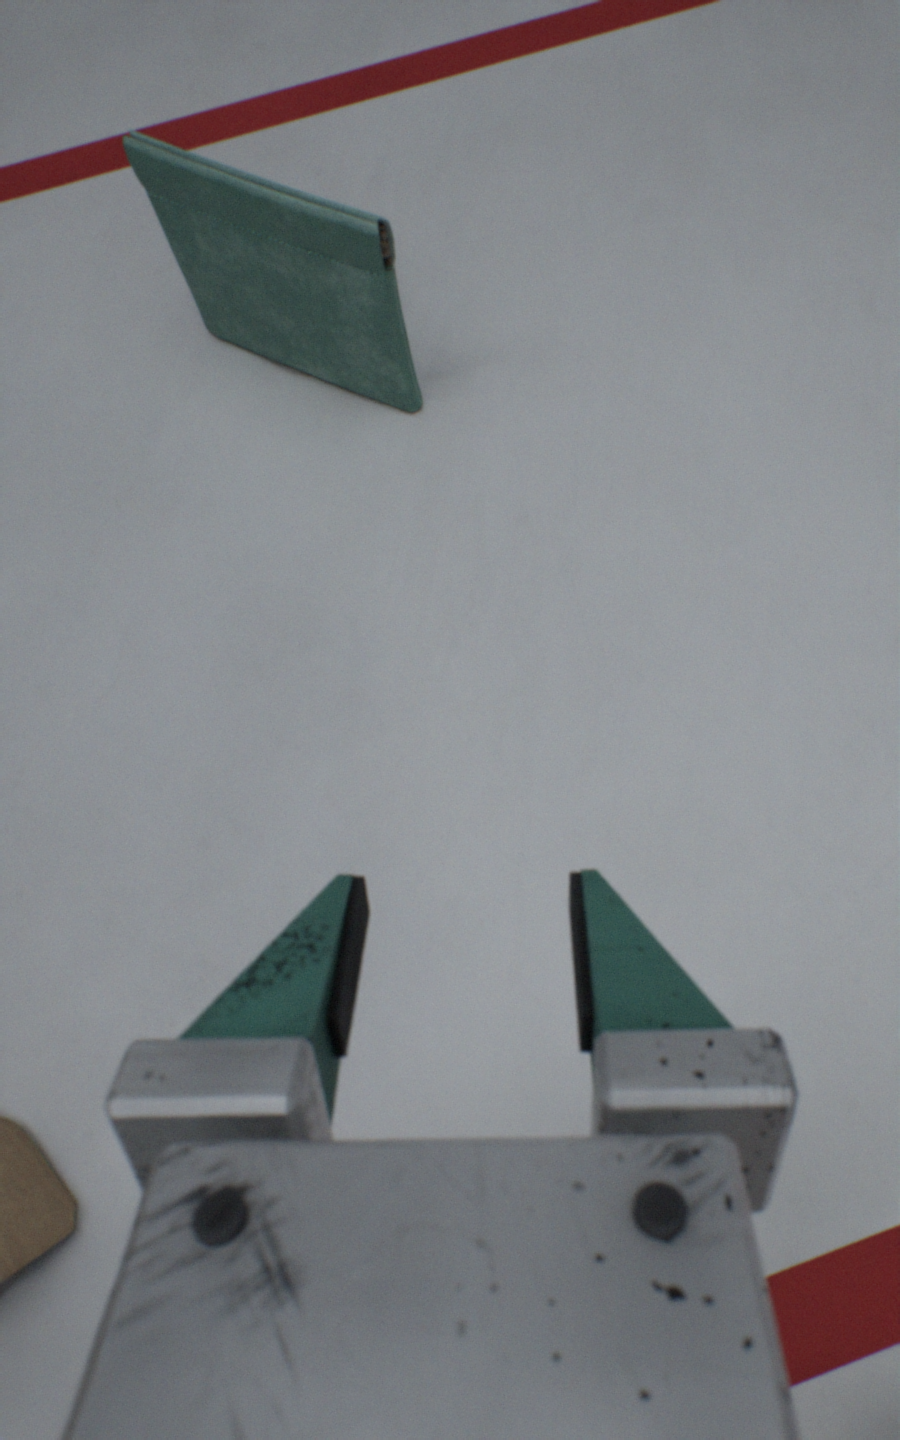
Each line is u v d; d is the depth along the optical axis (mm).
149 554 403
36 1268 298
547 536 395
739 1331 95
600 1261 101
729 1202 106
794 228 456
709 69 505
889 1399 271
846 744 351
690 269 449
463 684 370
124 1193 305
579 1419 89
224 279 401
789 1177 295
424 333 443
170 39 543
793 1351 277
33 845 354
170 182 366
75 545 407
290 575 395
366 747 362
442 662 374
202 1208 105
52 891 346
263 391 435
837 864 333
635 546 390
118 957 335
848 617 372
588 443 412
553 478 406
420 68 519
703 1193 107
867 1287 282
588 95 503
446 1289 99
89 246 480
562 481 405
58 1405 283
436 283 455
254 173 494
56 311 463
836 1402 272
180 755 365
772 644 369
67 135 515
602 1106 122
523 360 433
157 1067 125
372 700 369
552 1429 88
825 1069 307
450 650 376
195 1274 101
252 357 444
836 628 370
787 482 398
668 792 348
